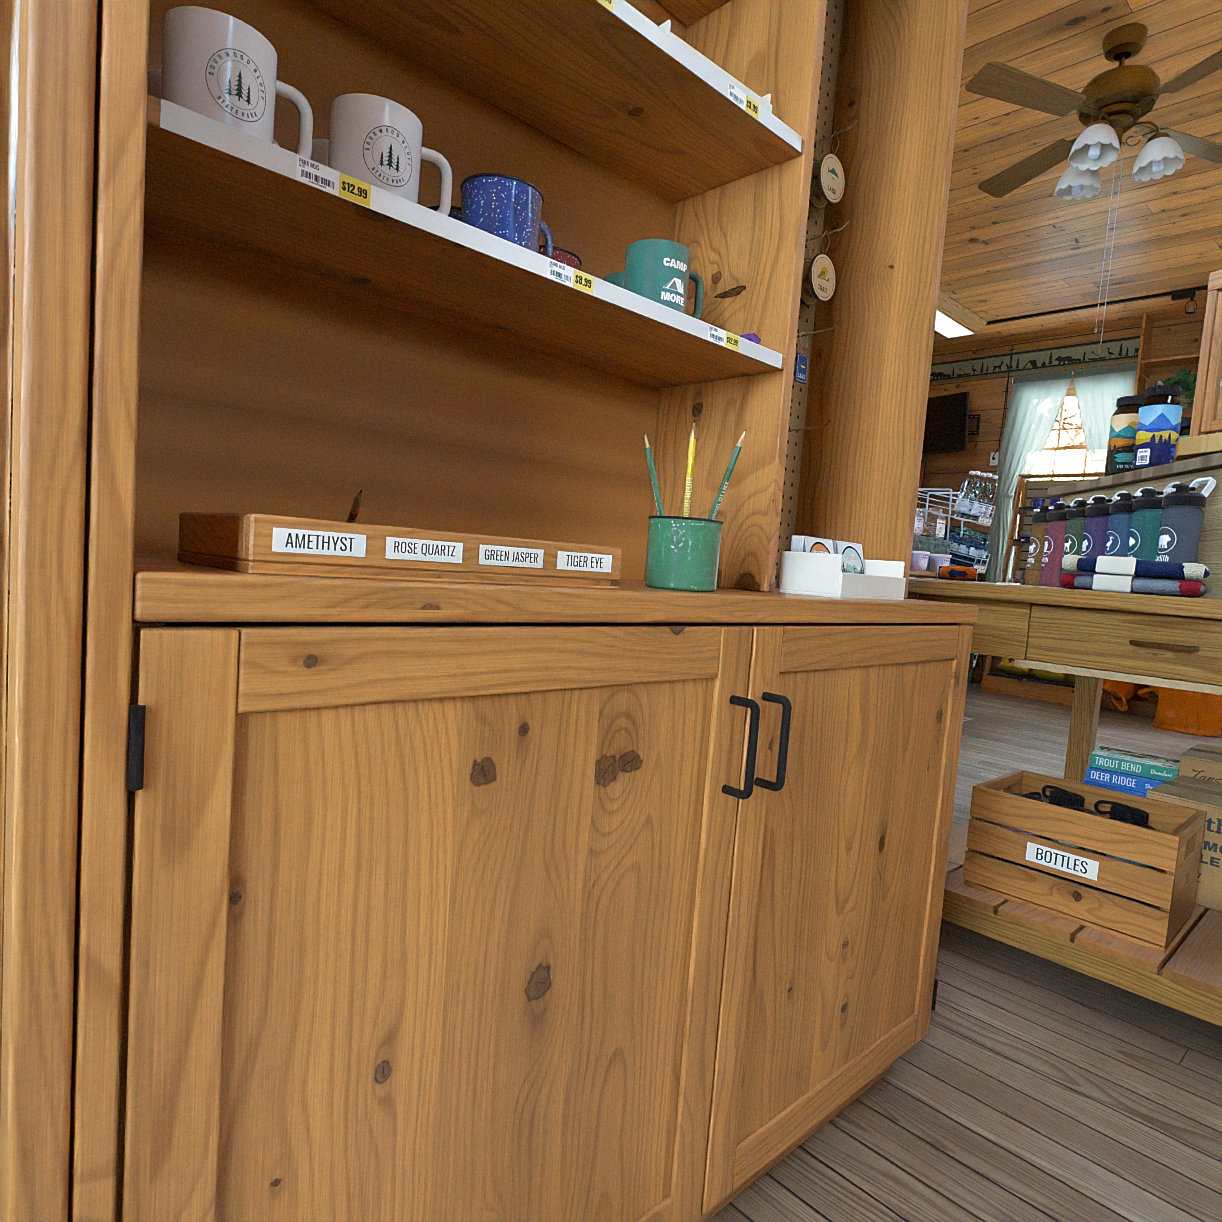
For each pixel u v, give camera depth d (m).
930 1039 1.464
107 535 0.441
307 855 0.548
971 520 4.855
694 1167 0.900
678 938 0.844
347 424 0.890
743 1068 0.959
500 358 1.020
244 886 0.520
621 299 0.841
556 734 0.694
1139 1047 1.490
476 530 1.023
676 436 1.197
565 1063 0.746
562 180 1.058
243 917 0.522
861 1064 1.168
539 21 0.814
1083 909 1.659
